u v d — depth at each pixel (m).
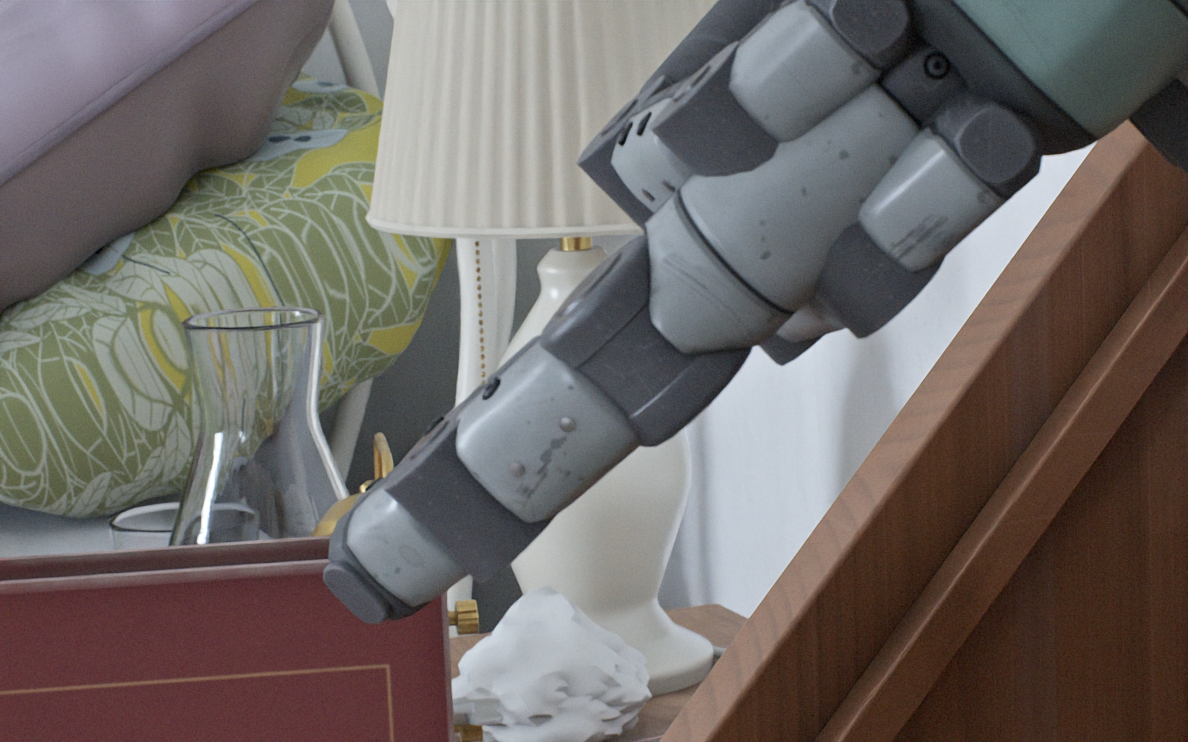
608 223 1.526
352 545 0.478
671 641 1.630
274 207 1.853
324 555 0.535
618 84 1.527
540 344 0.453
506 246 1.854
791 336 0.475
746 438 1.810
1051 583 0.770
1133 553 0.776
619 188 0.478
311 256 1.851
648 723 1.557
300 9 1.849
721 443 1.843
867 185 0.443
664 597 1.944
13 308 1.840
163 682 0.517
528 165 1.527
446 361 2.275
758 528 1.807
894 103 0.441
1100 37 0.435
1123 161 0.764
